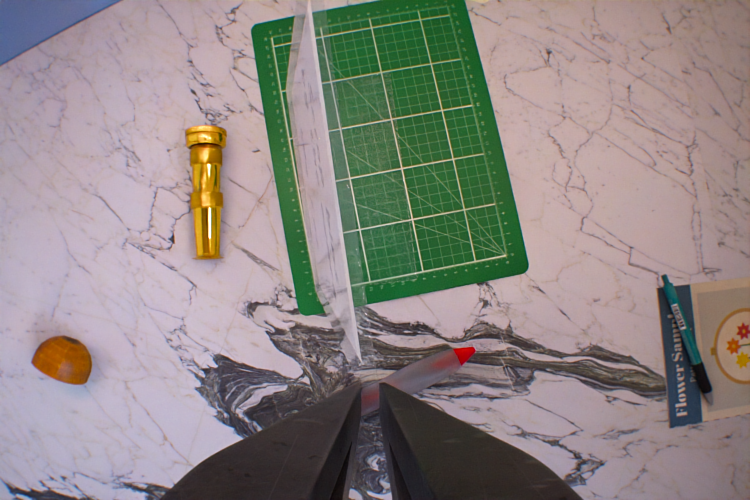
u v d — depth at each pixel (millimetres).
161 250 530
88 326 525
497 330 522
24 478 513
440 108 536
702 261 525
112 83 544
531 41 544
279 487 77
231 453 88
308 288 523
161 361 521
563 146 535
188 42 546
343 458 111
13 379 521
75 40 548
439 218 528
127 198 534
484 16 546
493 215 527
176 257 529
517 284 525
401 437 104
